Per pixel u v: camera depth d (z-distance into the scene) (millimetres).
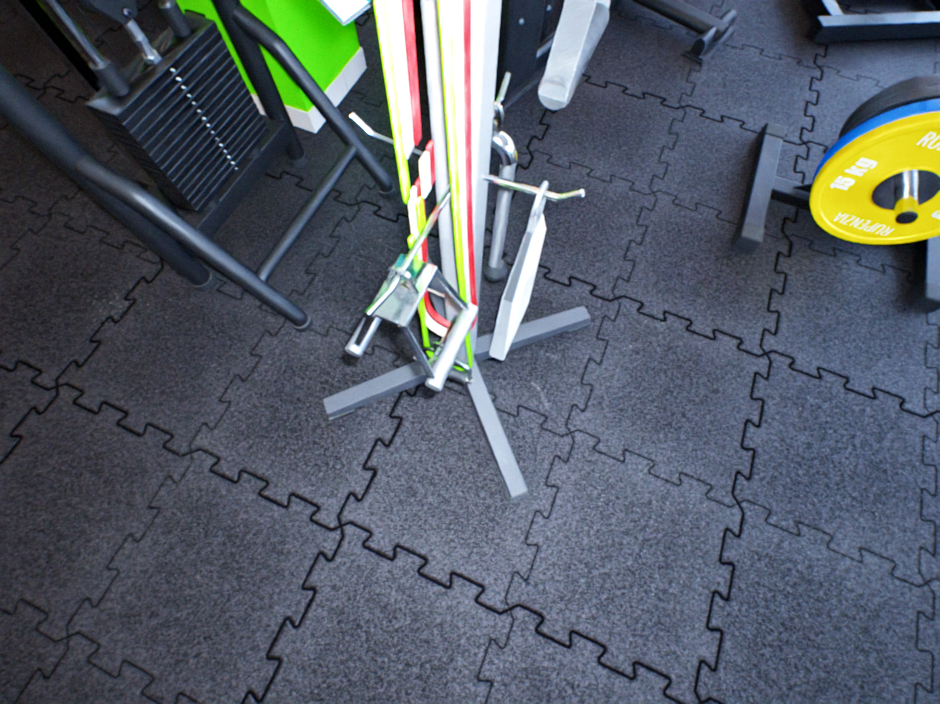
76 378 1322
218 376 1329
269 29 1186
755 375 1347
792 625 1094
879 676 1055
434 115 506
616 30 1973
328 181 1368
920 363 1368
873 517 1193
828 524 1185
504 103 1760
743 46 1939
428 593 1113
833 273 1491
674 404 1309
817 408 1309
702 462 1245
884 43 1956
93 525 1166
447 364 655
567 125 1744
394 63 400
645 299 1445
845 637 1085
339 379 1329
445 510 1189
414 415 1288
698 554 1154
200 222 1294
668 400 1314
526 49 1654
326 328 1393
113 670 1045
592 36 404
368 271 1476
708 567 1142
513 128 1735
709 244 1532
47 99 1771
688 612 1102
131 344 1366
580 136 1722
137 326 1390
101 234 1522
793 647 1076
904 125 1153
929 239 1477
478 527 1173
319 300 1432
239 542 1154
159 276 1460
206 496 1197
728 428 1283
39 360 1343
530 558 1146
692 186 1631
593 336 1392
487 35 419
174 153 1115
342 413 1270
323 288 1449
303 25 1459
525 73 1755
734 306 1438
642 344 1383
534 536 1166
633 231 1550
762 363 1362
